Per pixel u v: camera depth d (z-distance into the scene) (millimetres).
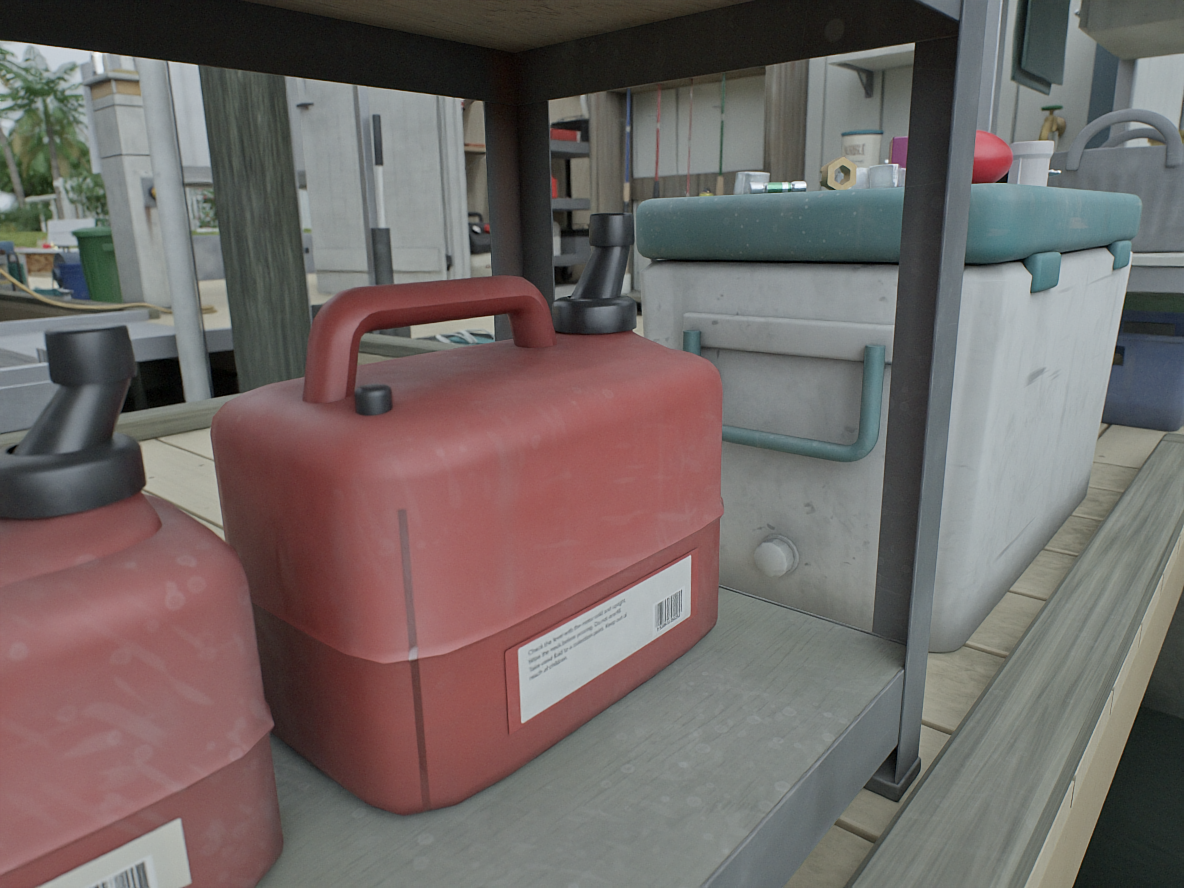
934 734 572
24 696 252
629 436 420
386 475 327
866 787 517
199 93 4259
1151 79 2558
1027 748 484
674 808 377
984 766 469
